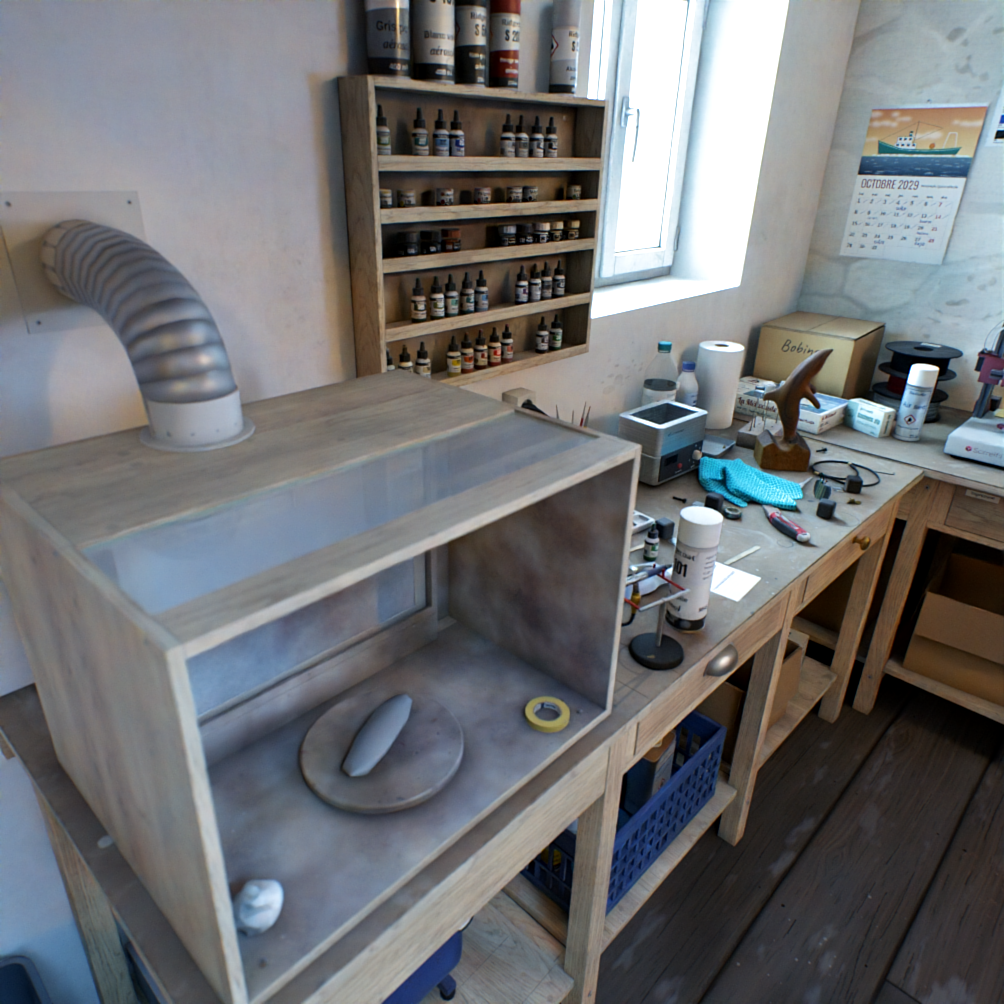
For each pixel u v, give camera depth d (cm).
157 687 53.0
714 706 177.3
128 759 66.2
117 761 69.7
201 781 54.9
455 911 90.4
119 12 89.3
